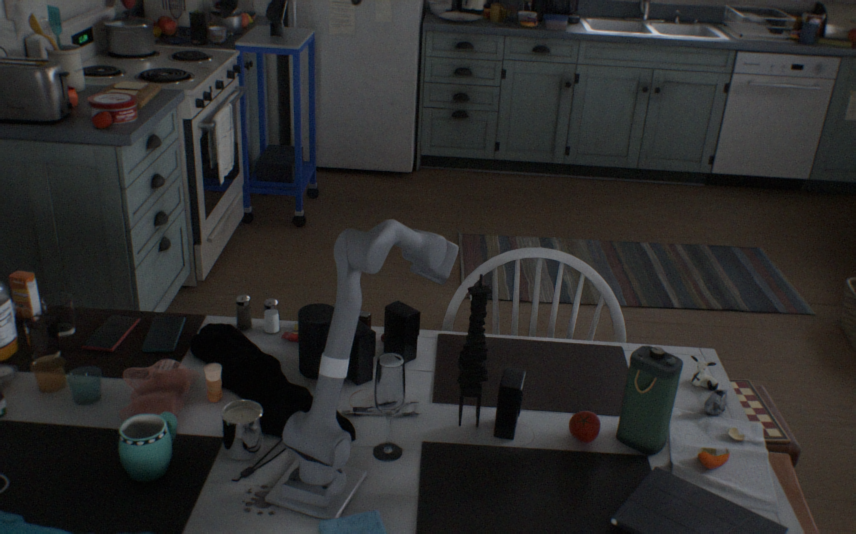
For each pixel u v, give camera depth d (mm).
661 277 4161
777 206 5134
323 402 1495
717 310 3896
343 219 4611
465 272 4098
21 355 1921
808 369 3478
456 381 1919
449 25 4920
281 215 4615
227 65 3854
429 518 1522
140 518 1485
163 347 1961
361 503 1551
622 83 5072
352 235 1461
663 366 1642
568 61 5019
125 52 3786
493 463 1669
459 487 1601
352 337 1491
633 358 1665
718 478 1664
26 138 2859
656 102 5107
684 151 5244
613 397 1894
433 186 5132
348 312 1471
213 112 3719
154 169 3201
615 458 1703
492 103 5150
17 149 2869
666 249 4465
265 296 3790
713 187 5377
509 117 5185
